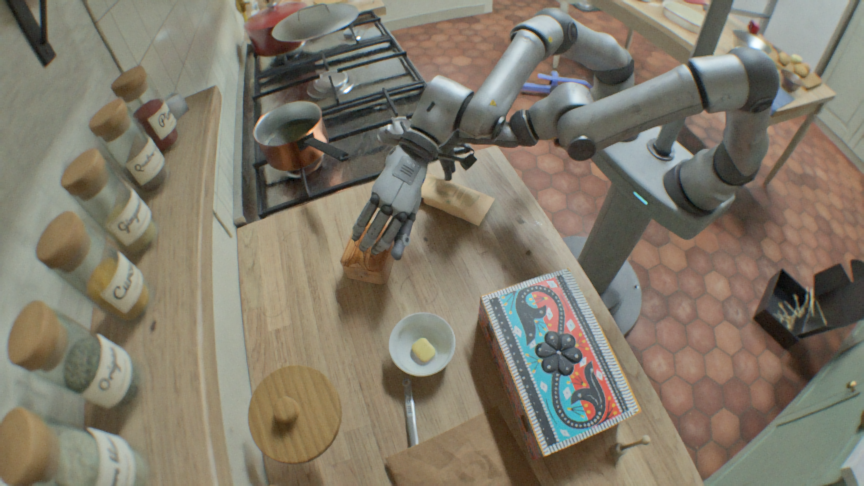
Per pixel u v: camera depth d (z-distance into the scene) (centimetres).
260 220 76.9
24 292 18.6
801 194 186.8
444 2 313.6
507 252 68.8
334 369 58.1
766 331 139.8
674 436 47.7
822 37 182.8
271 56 116.9
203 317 26.1
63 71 26.6
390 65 114.3
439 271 67.4
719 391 128.8
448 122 57.0
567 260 67.0
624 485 44.8
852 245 160.7
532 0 354.2
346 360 58.9
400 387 56.0
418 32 312.9
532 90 241.3
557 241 69.5
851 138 201.1
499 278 65.9
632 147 95.8
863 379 67.4
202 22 80.1
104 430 20.2
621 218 108.6
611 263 126.3
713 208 79.5
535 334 51.2
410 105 100.4
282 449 40.3
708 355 138.4
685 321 148.6
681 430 122.7
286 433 41.4
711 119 230.4
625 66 86.4
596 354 48.8
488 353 58.3
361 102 99.1
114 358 19.5
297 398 43.9
